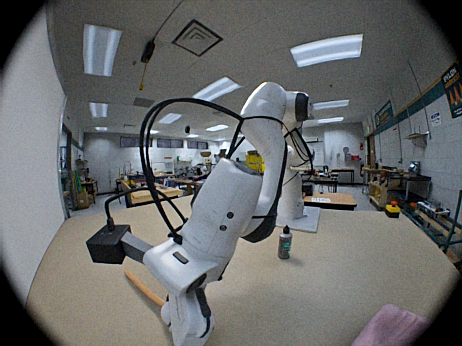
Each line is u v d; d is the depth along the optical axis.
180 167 7.638
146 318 0.131
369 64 1.143
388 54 0.713
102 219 0.554
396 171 1.489
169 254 0.124
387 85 1.405
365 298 0.118
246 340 0.112
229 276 0.297
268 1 0.671
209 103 0.215
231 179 0.162
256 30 1.123
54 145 0.344
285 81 2.335
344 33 0.808
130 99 2.439
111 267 0.244
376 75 1.309
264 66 1.901
